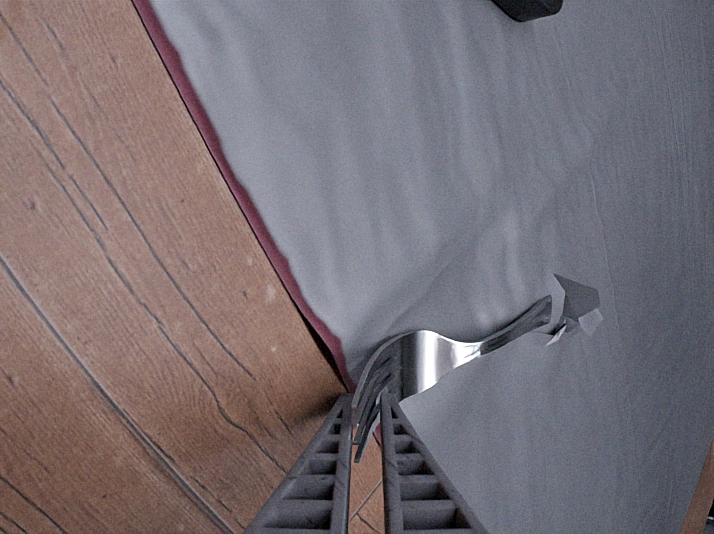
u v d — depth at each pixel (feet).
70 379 0.369
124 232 0.394
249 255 0.475
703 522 2.917
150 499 0.418
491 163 0.718
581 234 0.973
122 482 0.400
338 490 0.357
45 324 0.355
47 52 0.339
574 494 1.078
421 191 0.630
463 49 0.675
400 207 0.606
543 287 0.849
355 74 0.545
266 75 0.470
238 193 0.460
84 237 0.372
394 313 0.604
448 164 0.663
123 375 0.399
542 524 0.973
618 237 1.123
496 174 0.722
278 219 0.491
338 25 0.524
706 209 1.851
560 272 0.868
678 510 2.091
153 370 0.417
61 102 0.351
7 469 0.336
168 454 0.429
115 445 0.396
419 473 0.404
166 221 0.417
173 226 0.422
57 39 0.343
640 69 1.169
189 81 0.418
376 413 0.547
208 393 0.454
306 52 0.499
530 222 0.797
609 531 1.318
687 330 1.733
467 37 0.680
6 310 0.335
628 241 1.175
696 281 1.783
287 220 0.499
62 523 0.364
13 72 0.324
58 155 0.353
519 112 0.783
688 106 1.585
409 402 0.642
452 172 0.668
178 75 0.411
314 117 0.512
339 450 0.418
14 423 0.340
